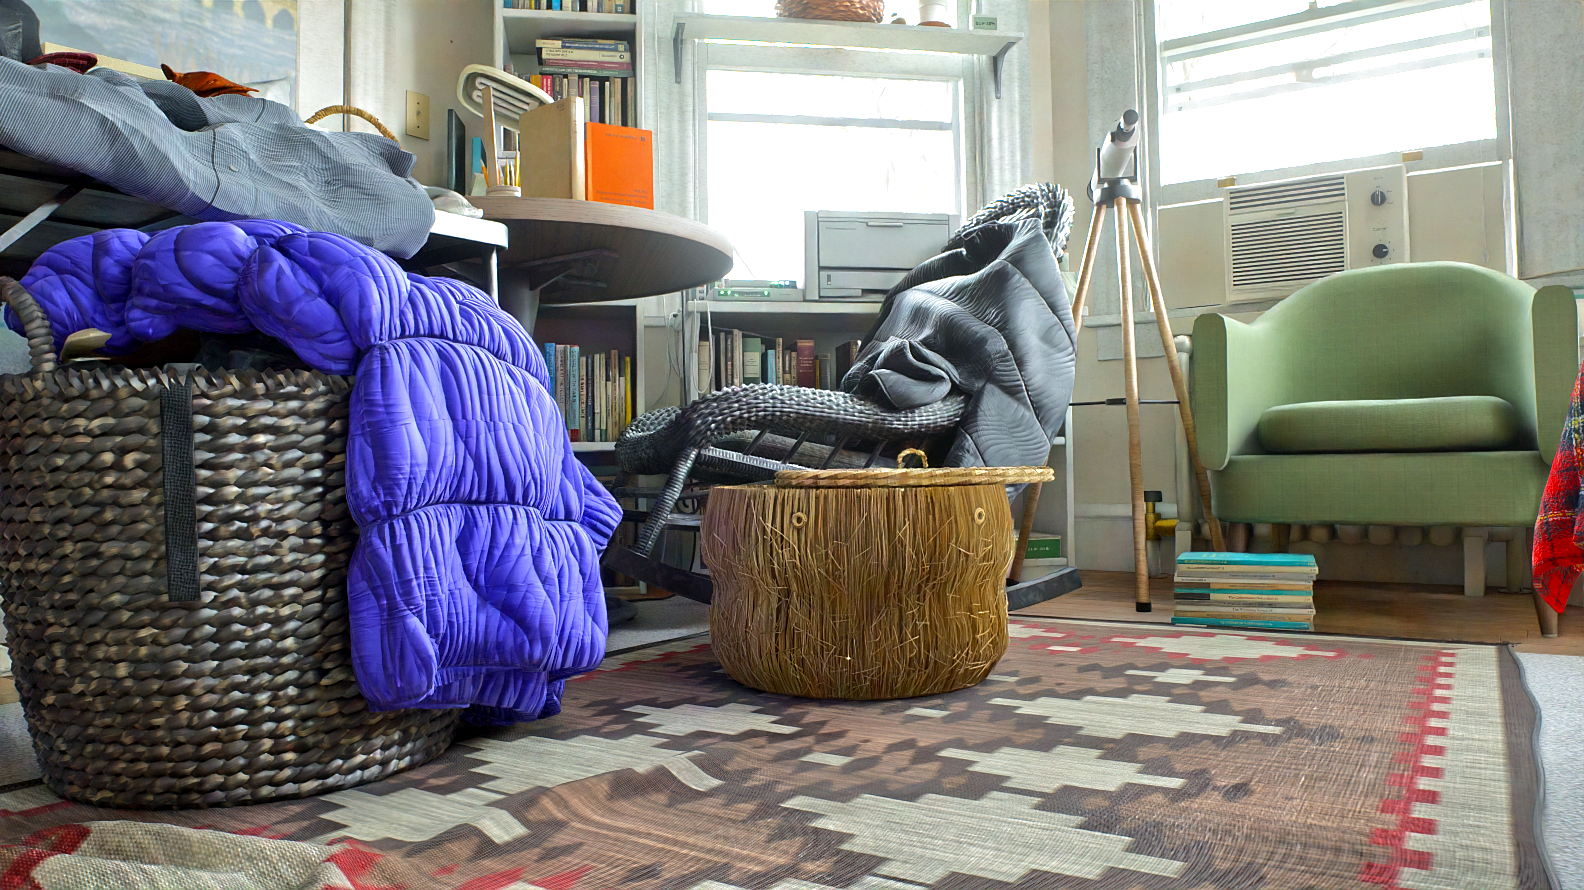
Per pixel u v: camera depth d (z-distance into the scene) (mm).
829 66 3124
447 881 812
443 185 2785
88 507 942
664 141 2988
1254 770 1067
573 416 2677
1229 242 2813
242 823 945
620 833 917
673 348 2994
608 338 2934
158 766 967
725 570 1497
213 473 951
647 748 1194
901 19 2976
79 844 844
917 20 3039
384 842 896
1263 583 1950
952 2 3274
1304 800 970
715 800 1006
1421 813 923
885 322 2425
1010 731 1244
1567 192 2464
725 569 1496
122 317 1012
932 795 1012
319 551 998
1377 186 2627
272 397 964
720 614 1518
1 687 1586
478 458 1032
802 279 2674
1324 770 1059
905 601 1407
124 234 1025
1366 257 2641
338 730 1027
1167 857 839
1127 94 3059
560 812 952
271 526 970
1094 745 1176
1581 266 2448
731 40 3014
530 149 1983
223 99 1310
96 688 955
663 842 894
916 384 1992
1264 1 2957
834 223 2659
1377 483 1945
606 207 1812
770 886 799
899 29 2954
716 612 1539
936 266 2387
